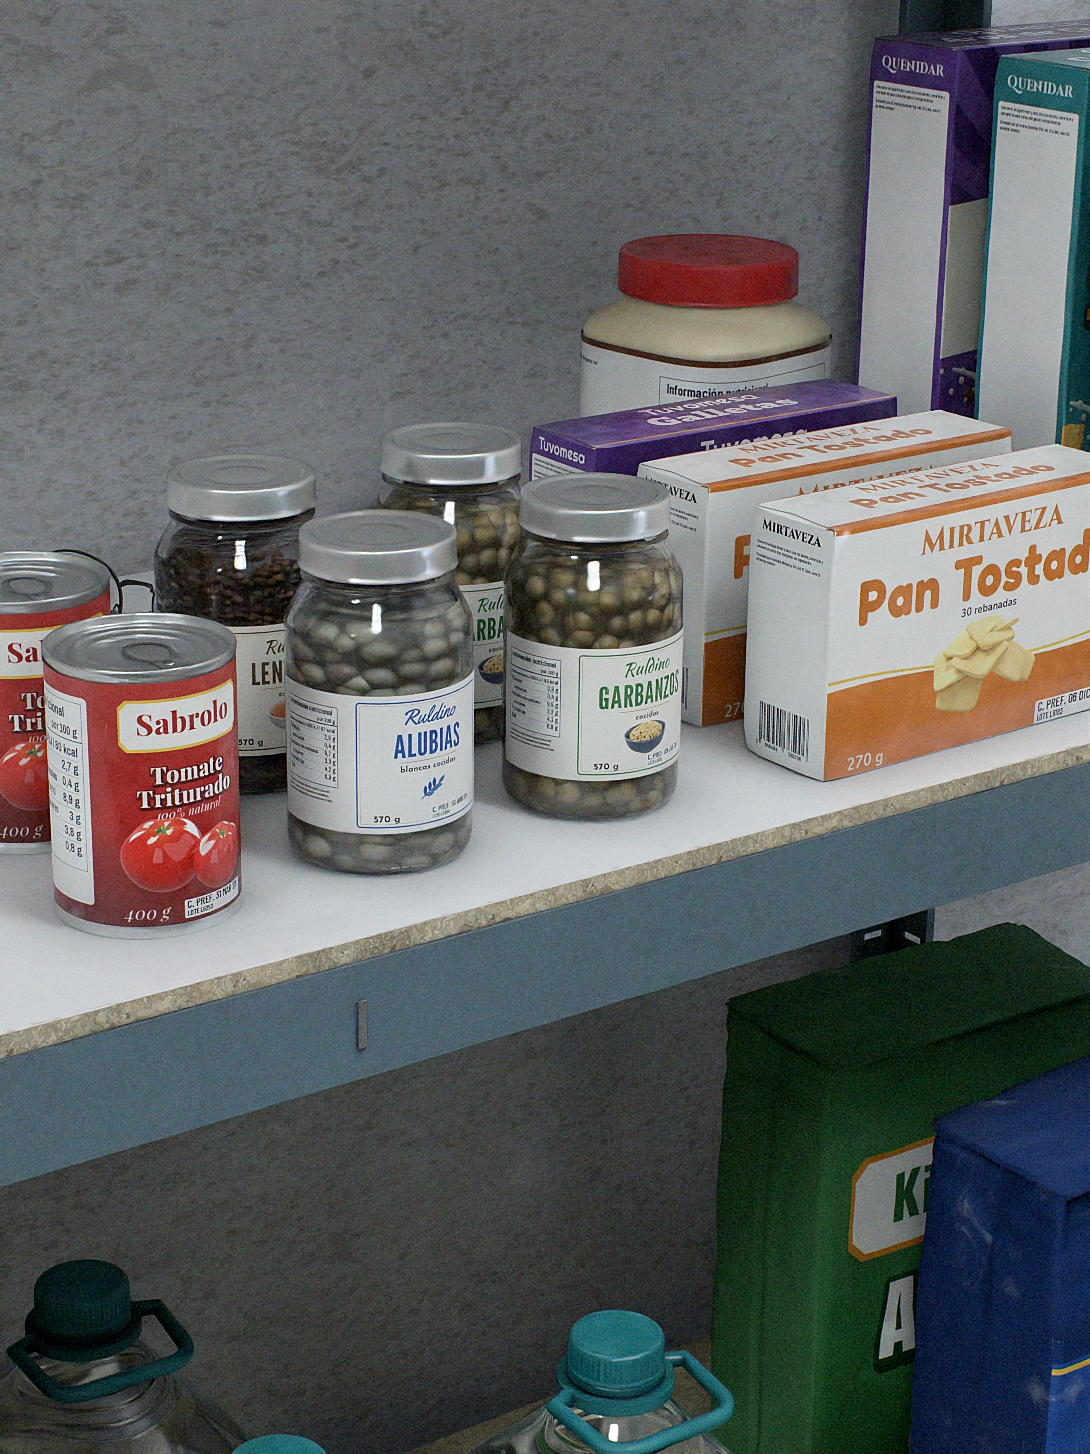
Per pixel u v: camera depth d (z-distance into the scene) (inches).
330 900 46.49
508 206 68.01
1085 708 55.47
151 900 44.77
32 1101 42.34
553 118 68.06
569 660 48.74
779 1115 65.94
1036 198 57.40
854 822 50.82
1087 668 55.16
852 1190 65.43
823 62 72.33
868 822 51.03
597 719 49.04
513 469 52.20
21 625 46.81
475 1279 77.05
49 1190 68.25
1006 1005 67.07
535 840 48.99
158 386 63.92
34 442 62.54
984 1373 61.60
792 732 51.98
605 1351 55.36
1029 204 57.59
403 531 46.93
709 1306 82.66
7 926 45.37
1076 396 57.99
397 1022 45.95
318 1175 72.90
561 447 56.10
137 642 44.97
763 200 72.44
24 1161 42.56
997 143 58.05
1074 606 54.41
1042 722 54.88
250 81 63.14
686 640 54.01
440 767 47.06
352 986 45.22
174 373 64.06
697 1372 56.42
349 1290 74.57
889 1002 66.99
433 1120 74.62
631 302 62.87
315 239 65.21
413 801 46.96
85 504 63.69
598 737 49.15
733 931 49.74
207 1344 72.34
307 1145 72.42
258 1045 44.47
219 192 63.46
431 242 67.04
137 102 61.71
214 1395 72.93
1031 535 53.14
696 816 50.12
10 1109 42.16
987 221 58.70
